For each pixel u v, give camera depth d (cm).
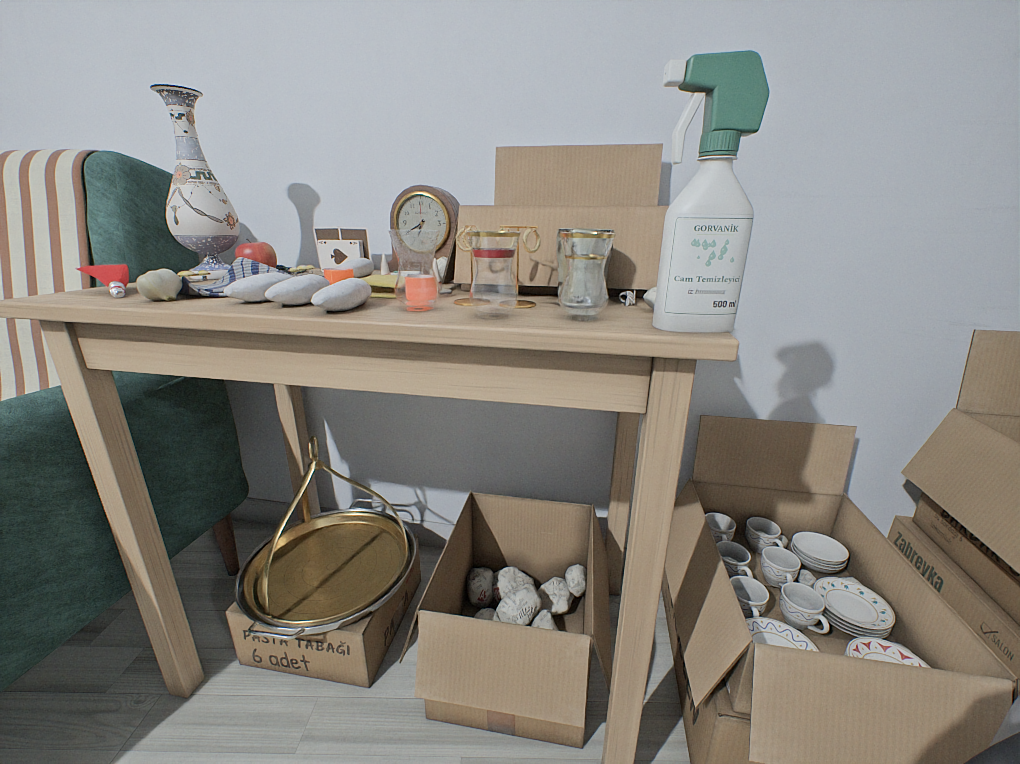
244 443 124.7
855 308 85.4
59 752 74.8
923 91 73.1
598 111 82.6
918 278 81.9
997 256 78.6
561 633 68.1
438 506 119.3
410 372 53.3
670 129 81.4
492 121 86.5
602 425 102.9
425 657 71.4
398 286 61.4
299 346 54.9
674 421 48.1
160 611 76.5
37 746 75.6
